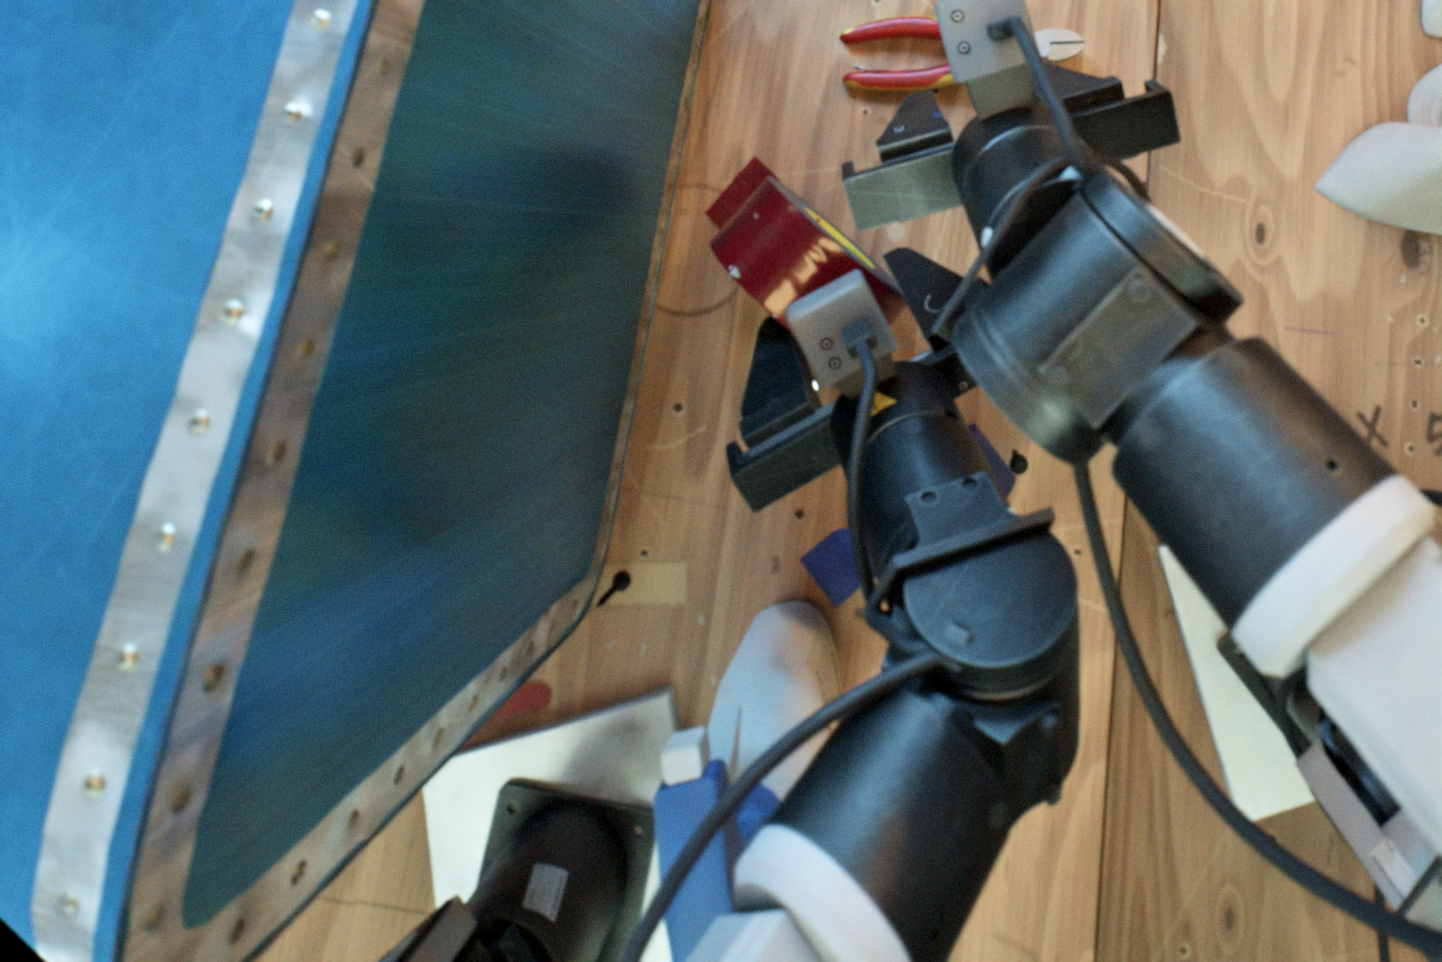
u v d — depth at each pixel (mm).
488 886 445
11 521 241
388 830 516
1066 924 501
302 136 266
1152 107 416
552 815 494
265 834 271
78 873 220
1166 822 512
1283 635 208
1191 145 608
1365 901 227
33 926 216
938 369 435
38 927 216
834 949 229
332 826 305
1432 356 572
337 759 303
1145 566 545
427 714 359
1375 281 584
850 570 547
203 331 253
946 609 298
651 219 562
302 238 258
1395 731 197
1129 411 251
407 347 316
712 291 589
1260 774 507
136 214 261
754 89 622
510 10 361
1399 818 368
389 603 323
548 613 469
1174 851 509
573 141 435
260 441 251
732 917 245
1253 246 591
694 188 605
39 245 259
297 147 265
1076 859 508
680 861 251
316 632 285
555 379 445
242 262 257
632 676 534
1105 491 556
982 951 498
